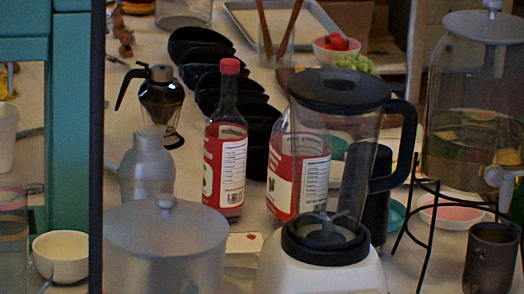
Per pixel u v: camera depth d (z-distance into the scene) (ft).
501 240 6.991
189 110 9.019
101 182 5.279
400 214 7.686
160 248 5.921
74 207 6.972
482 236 6.997
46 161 7.013
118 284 6.046
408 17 18.500
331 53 9.823
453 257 7.279
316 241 6.240
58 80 6.674
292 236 6.318
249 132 8.296
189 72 9.269
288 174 7.225
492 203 6.635
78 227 7.023
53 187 6.906
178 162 8.224
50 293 6.655
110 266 6.061
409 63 17.584
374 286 6.241
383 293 6.284
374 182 6.323
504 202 6.468
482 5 18.579
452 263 7.214
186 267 5.942
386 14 18.694
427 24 18.556
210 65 9.231
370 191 6.320
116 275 6.036
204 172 7.384
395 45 18.468
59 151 6.828
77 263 6.634
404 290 6.908
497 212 7.241
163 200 6.058
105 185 7.856
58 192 6.918
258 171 7.981
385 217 7.156
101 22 5.010
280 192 7.292
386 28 18.780
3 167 7.902
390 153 7.067
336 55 9.633
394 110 6.178
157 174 6.767
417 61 17.545
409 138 6.253
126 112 8.919
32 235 7.046
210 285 6.085
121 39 9.859
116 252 5.981
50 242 6.885
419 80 17.663
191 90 9.365
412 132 6.243
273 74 9.762
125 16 10.813
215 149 7.266
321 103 5.897
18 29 6.522
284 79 9.509
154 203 6.313
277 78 9.627
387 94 6.031
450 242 7.444
